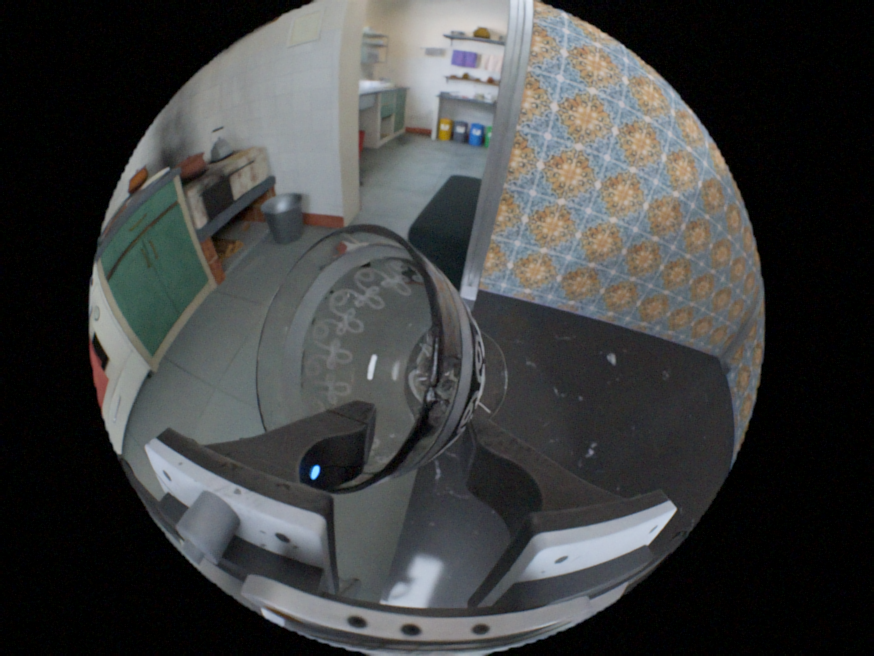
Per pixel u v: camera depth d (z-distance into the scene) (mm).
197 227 1238
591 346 465
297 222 1791
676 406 381
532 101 279
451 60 3220
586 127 281
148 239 862
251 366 1205
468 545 254
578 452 335
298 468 59
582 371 427
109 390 628
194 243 1242
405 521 271
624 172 306
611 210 356
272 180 1741
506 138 305
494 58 3043
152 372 1059
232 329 1332
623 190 326
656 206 320
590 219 379
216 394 1076
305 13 731
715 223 279
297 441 70
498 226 433
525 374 418
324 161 1646
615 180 320
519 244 447
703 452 306
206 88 1030
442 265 1384
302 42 960
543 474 73
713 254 319
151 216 834
